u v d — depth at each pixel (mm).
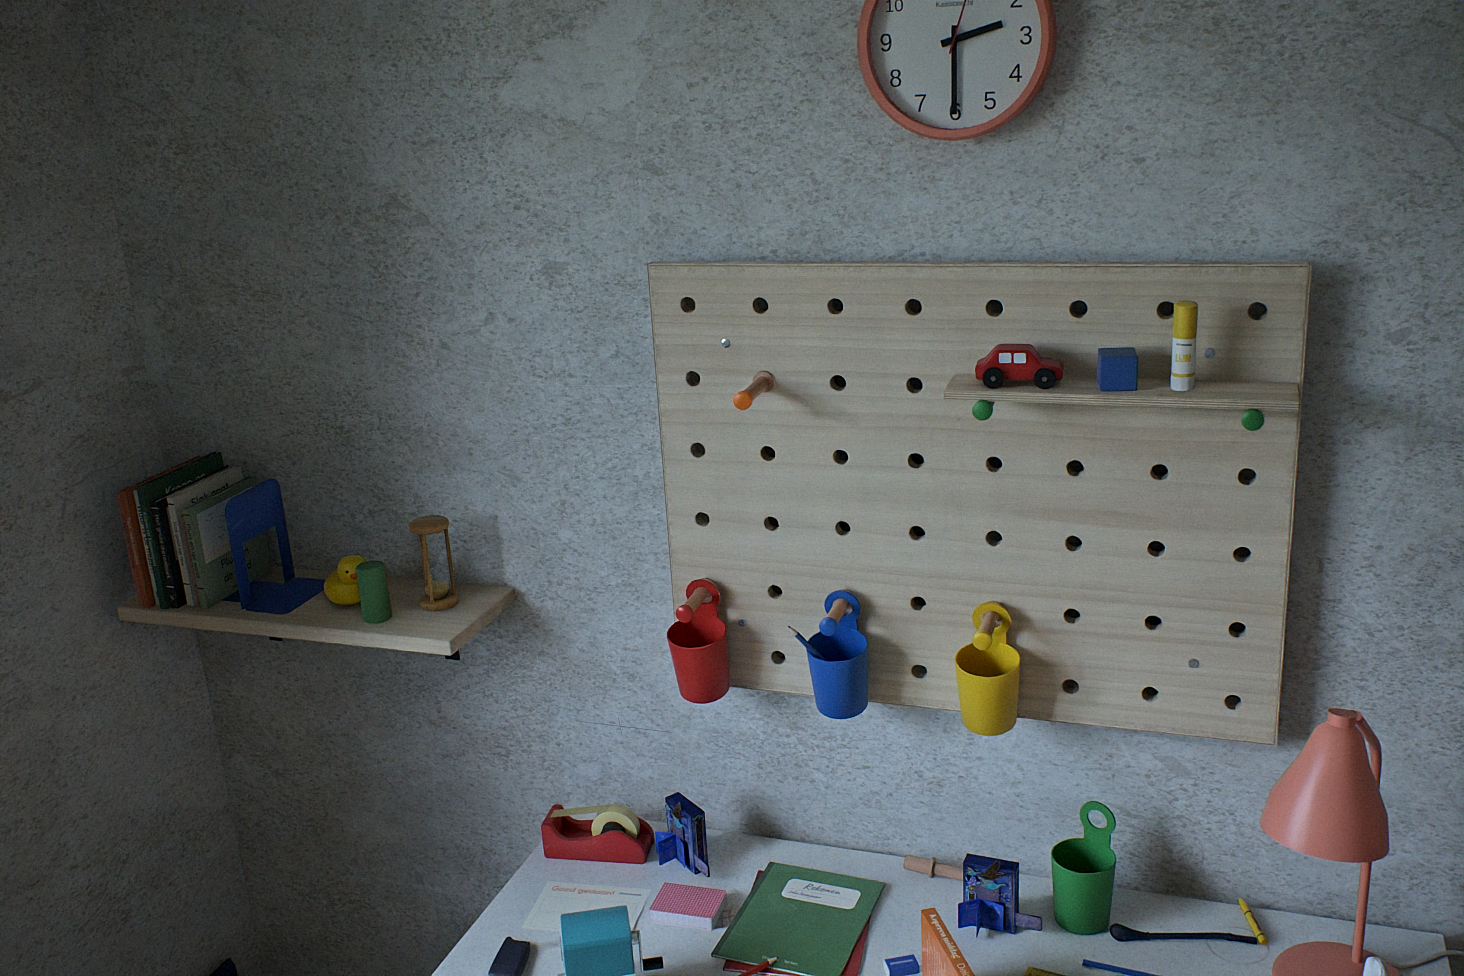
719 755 2006
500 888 2227
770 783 1993
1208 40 1502
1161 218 1576
